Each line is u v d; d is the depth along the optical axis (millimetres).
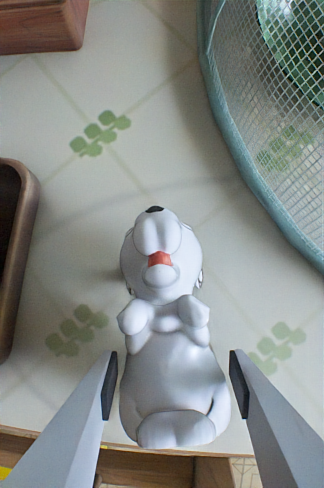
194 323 131
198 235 196
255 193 194
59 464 84
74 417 106
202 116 205
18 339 192
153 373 144
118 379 188
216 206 198
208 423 134
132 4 216
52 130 206
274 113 204
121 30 213
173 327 146
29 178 181
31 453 88
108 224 198
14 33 192
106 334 191
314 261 187
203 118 205
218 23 212
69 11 181
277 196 198
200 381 146
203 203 199
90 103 207
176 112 205
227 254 195
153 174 201
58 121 206
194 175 201
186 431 131
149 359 147
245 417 130
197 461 306
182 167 201
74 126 206
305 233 195
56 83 210
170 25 213
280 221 190
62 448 91
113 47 212
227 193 199
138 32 213
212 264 194
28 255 197
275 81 207
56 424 102
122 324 132
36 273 196
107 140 204
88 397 118
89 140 205
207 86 201
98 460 307
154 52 211
